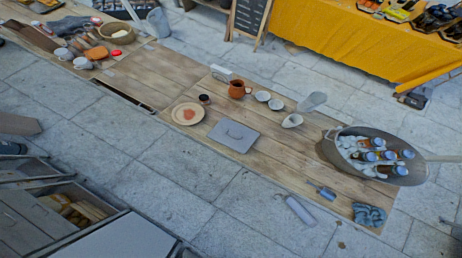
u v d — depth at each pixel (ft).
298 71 7.278
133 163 5.442
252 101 3.341
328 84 7.087
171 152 5.641
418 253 4.875
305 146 3.032
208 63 7.193
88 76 3.371
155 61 3.611
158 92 3.318
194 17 8.261
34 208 3.217
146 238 4.007
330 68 7.435
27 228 2.786
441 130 6.504
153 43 3.806
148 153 5.589
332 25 5.848
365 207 2.635
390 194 2.783
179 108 3.085
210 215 4.980
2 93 6.161
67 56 3.341
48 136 5.636
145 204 5.004
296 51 7.692
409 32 4.977
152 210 4.953
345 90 7.010
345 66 7.525
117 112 6.101
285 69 7.284
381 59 6.050
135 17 3.419
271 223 4.979
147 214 4.907
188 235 4.759
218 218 4.958
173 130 5.945
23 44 3.599
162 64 3.590
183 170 5.436
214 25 8.115
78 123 5.866
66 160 5.370
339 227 5.029
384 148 2.759
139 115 6.100
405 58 5.648
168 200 5.077
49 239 2.799
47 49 3.272
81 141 5.628
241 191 5.280
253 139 2.733
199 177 5.378
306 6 5.686
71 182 4.664
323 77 7.219
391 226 5.113
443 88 7.324
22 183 4.182
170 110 3.172
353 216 2.626
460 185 5.708
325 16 5.677
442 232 5.122
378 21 5.102
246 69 7.174
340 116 6.515
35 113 5.929
